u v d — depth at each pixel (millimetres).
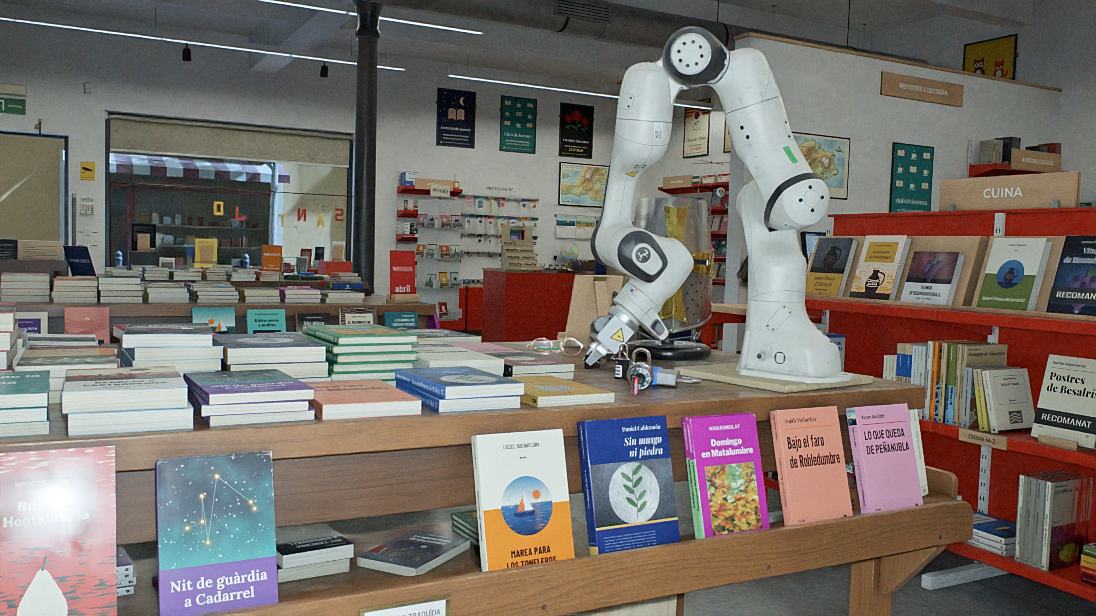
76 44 9803
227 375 1336
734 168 6294
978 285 3146
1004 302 3001
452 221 9221
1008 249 3050
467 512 2207
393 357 1535
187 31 10314
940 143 7110
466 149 12008
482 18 6671
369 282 7202
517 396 1378
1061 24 7770
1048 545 2770
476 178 12102
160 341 1373
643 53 10608
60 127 9784
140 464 1114
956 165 7214
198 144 10566
